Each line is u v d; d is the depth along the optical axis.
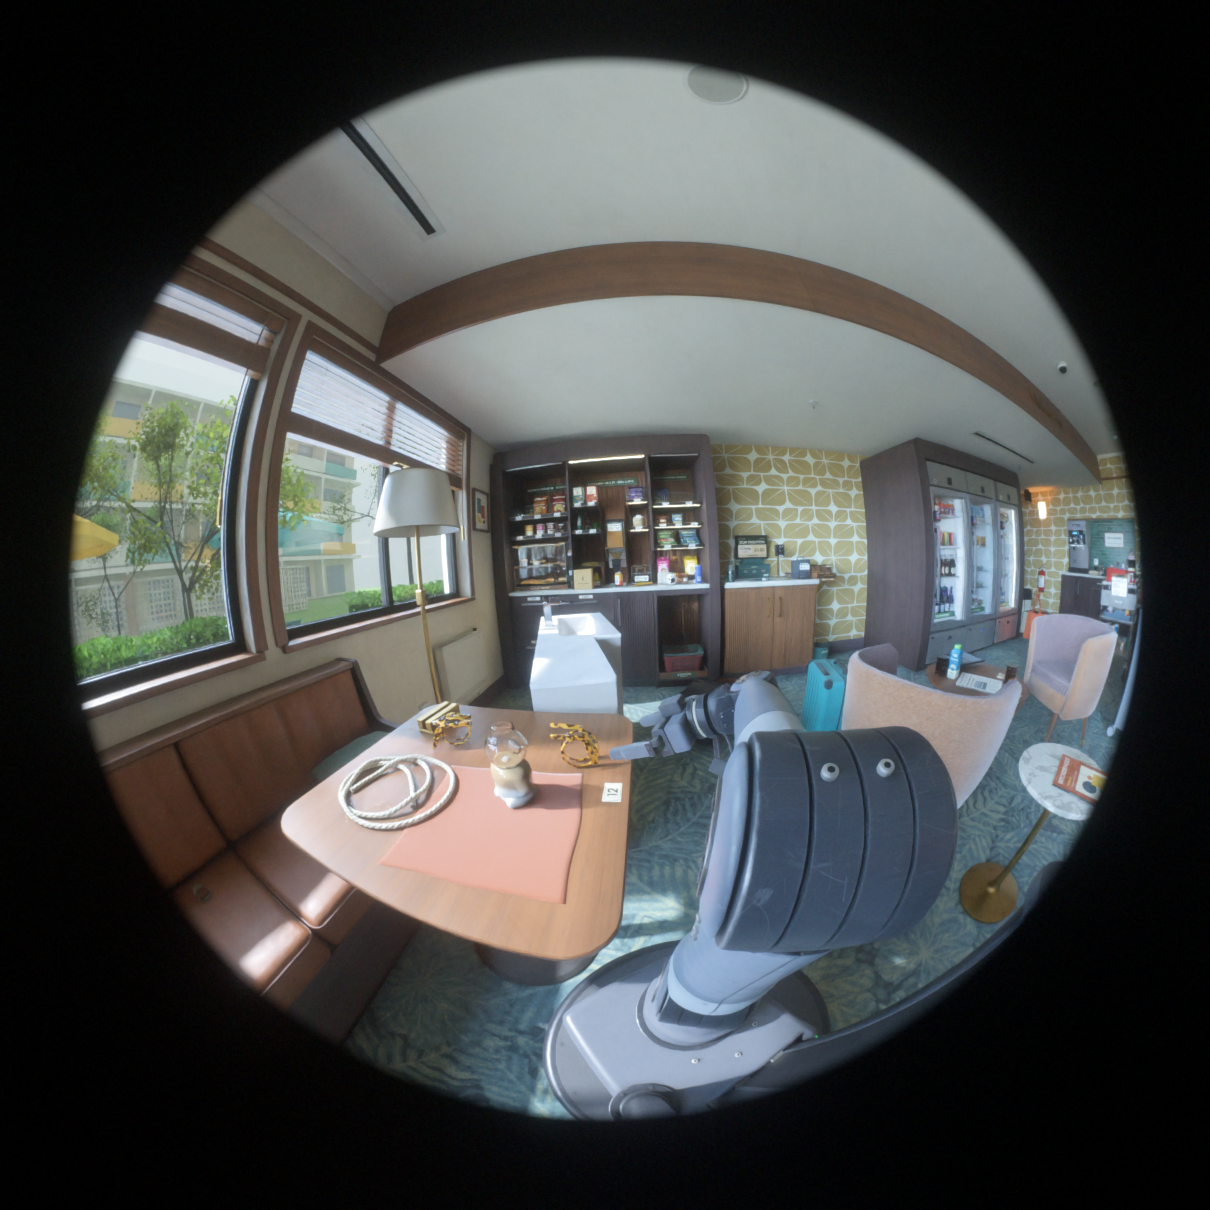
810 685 1.428
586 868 0.305
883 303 0.735
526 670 2.709
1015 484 1.470
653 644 2.565
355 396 1.039
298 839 0.225
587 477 2.959
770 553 2.872
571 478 2.702
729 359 1.379
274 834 0.355
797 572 2.470
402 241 0.610
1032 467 1.153
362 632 1.165
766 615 2.433
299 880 0.271
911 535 1.991
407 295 0.977
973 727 0.390
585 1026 0.134
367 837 0.292
